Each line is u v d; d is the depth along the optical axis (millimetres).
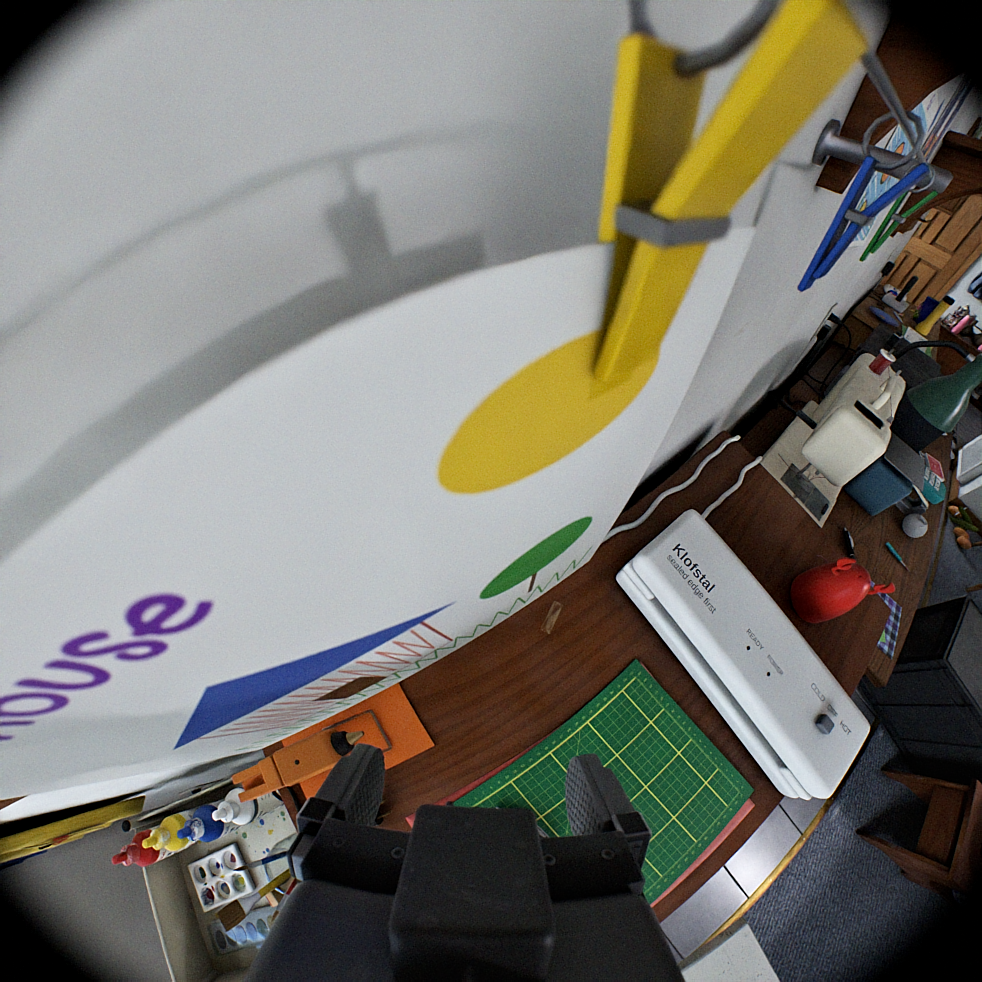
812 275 72
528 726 294
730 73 66
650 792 239
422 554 56
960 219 1213
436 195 73
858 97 90
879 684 349
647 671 309
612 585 367
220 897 274
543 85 57
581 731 284
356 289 83
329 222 64
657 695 293
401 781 267
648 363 52
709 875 182
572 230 103
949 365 1694
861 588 234
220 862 306
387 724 299
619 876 53
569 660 328
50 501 58
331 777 95
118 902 309
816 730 193
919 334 751
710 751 251
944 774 483
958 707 468
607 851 62
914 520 453
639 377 54
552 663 328
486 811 63
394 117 52
